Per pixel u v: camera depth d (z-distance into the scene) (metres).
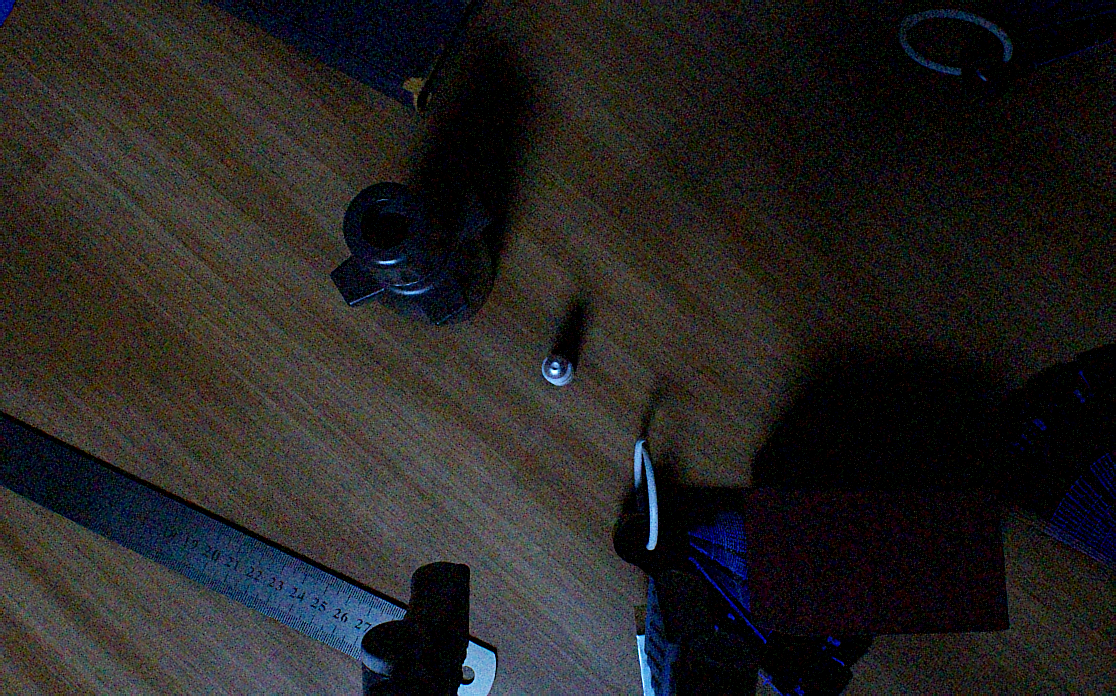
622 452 0.414
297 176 0.434
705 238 0.419
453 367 0.422
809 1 0.424
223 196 0.436
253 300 0.431
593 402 0.417
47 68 0.446
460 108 0.431
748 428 0.411
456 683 0.222
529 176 0.427
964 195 0.413
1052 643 0.396
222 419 0.427
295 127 0.436
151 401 0.430
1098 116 0.412
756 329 0.414
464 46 0.433
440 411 0.421
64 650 0.424
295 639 0.418
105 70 0.444
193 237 0.435
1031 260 0.409
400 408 0.422
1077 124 0.412
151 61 0.443
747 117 0.422
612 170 0.424
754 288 0.416
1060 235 0.409
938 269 0.411
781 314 0.414
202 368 0.430
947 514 0.349
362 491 0.421
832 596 0.341
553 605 0.411
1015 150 0.413
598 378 0.417
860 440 0.408
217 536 0.421
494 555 0.414
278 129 0.436
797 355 0.412
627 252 0.421
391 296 0.354
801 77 0.422
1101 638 0.395
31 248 0.440
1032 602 0.398
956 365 0.408
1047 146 0.412
